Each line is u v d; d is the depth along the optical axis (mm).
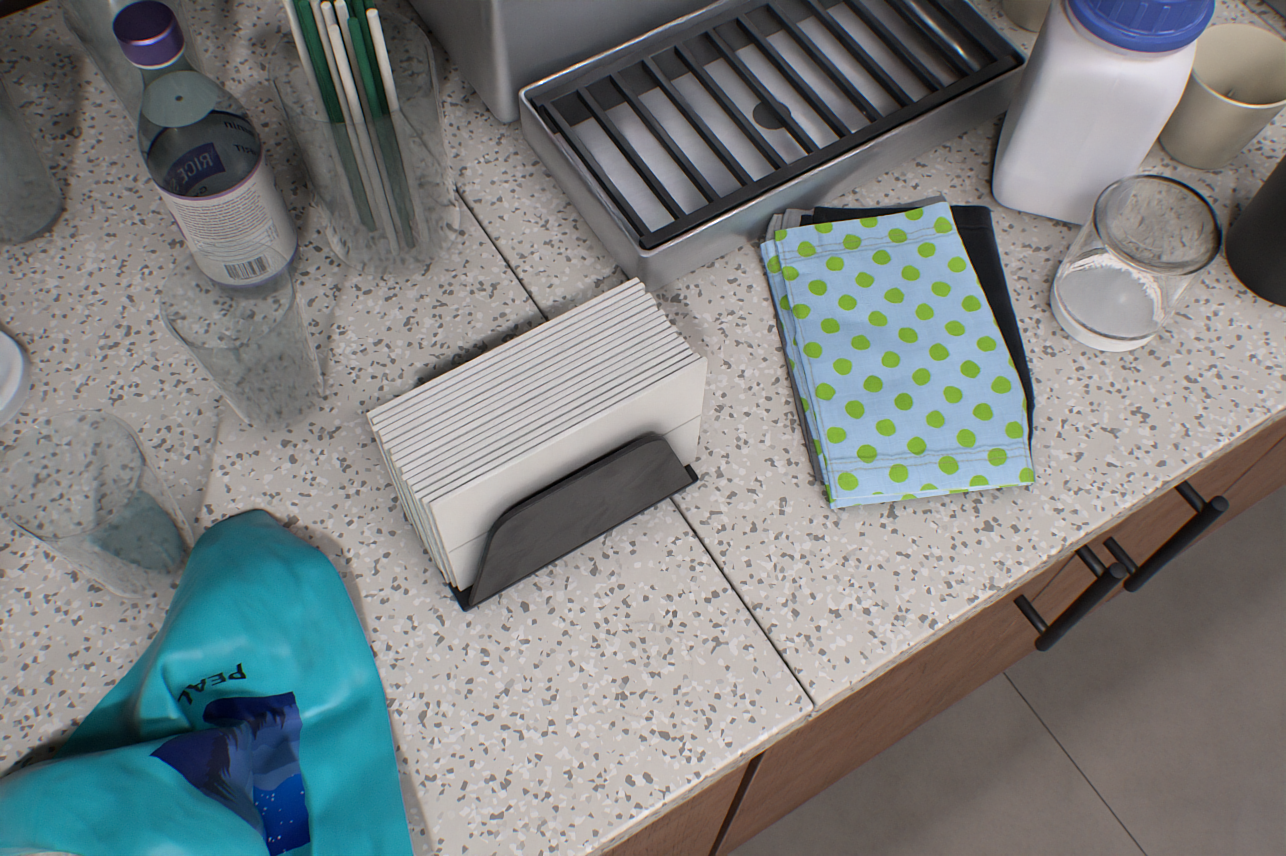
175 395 756
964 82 830
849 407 738
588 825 635
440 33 872
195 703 637
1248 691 1583
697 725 661
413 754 652
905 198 835
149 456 735
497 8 760
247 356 770
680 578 701
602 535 713
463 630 685
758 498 726
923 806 1510
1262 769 1536
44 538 709
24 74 882
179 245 810
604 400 614
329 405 753
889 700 1038
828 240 798
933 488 716
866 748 1284
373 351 772
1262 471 1270
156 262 804
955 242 794
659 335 633
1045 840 1492
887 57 888
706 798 882
